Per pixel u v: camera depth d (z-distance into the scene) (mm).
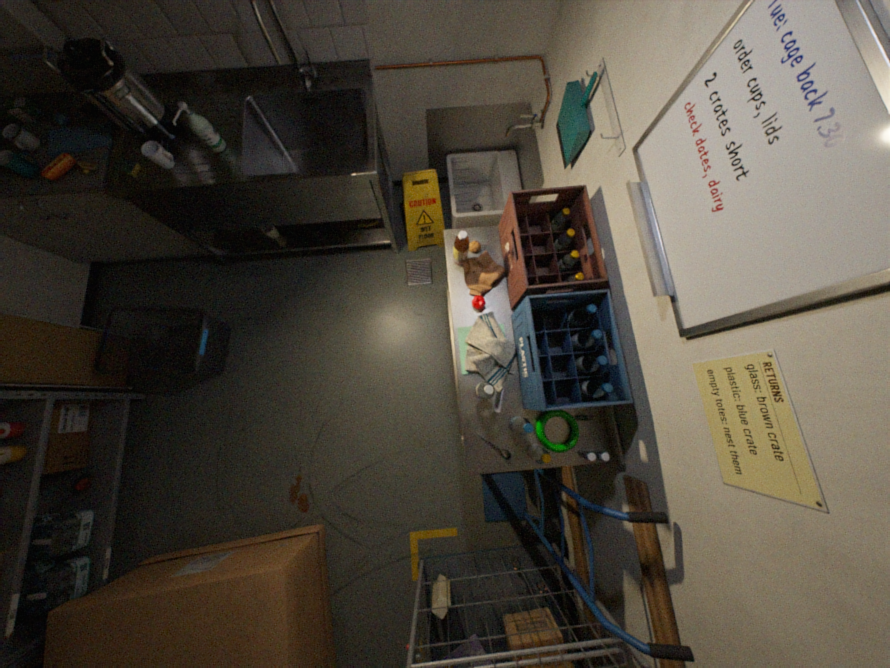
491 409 1287
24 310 1914
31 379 1651
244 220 1794
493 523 1988
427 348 2233
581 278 1213
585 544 1630
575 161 1398
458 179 2429
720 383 763
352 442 2094
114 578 1922
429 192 1957
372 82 1627
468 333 1352
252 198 1619
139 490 2030
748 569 733
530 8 1433
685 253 824
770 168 606
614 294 1183
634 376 1103
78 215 1727
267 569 1472
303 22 1406
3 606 1419
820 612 594
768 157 608
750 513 717
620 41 1030
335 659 1820
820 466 575
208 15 1353
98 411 2002
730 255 701
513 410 1286
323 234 2207
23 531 1488
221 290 2327
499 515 1991
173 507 2008
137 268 2365
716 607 833
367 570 1932
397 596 1902
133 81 1328
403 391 2167
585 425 1273
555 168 1615
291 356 2220
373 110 1587
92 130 1550
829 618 581
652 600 1072
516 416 1204
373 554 1951
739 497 741
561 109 1376
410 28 1470
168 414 2134
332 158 1949
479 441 1260
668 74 846
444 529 1981
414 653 1180
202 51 1483
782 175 587
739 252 680
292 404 2148
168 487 2034
